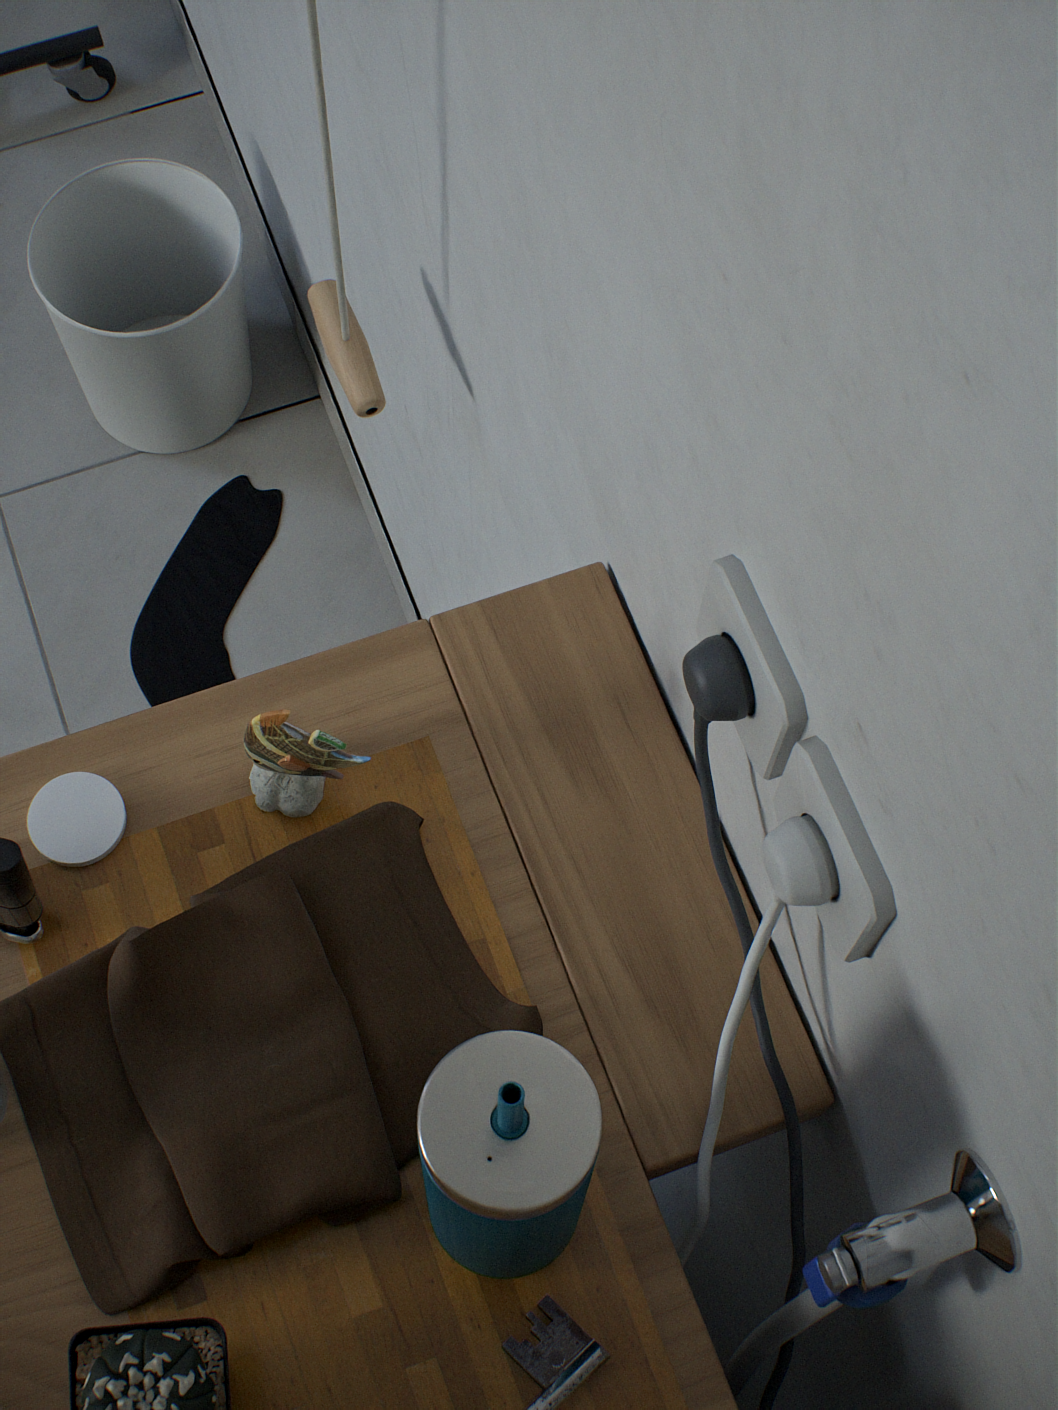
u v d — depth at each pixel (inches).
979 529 23.75
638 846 40.93
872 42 22.10
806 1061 39.27
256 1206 36.80
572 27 33.00
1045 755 24.03
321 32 56.97
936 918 29.96
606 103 32.59
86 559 82.69
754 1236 52.91
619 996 39.71
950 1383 37.96
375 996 39.11
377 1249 37.66
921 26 20.81
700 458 34.15
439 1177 30.17
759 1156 48.77
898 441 25.31
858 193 23.91
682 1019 39.55
